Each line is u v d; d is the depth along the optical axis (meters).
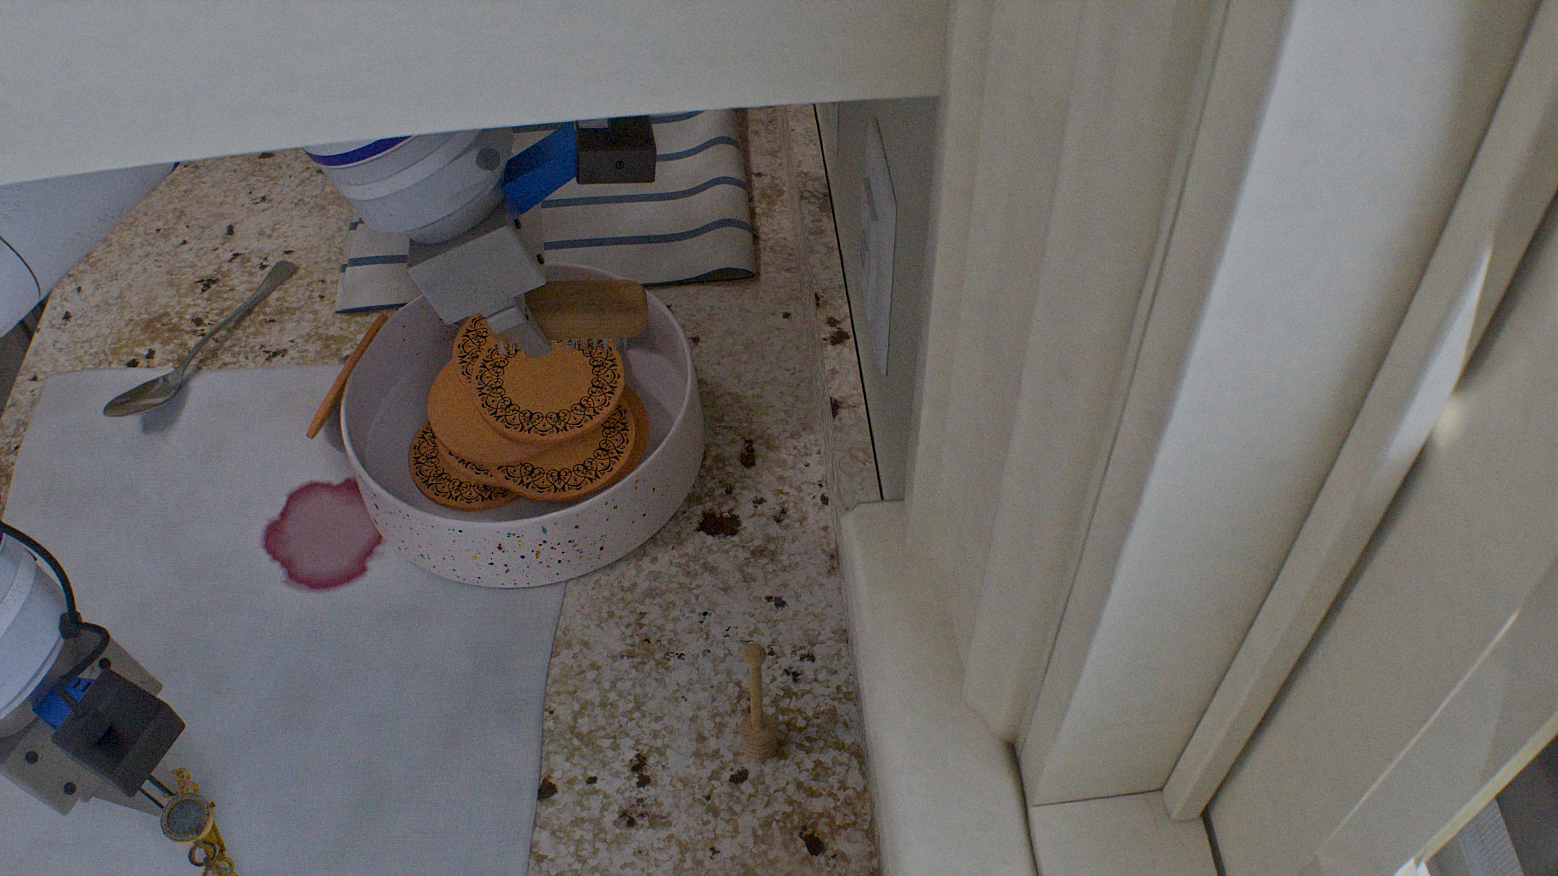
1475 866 0.329
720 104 0.298
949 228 0.318
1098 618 0.287
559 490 0.774
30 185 0.519
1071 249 0.241
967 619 0.385
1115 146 0.218
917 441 0.389
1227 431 0.235
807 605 0.770
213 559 0.795
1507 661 0.209
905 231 0.539
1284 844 0.307
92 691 0.520
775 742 0.697
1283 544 0.269
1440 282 0.199
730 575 0.785
